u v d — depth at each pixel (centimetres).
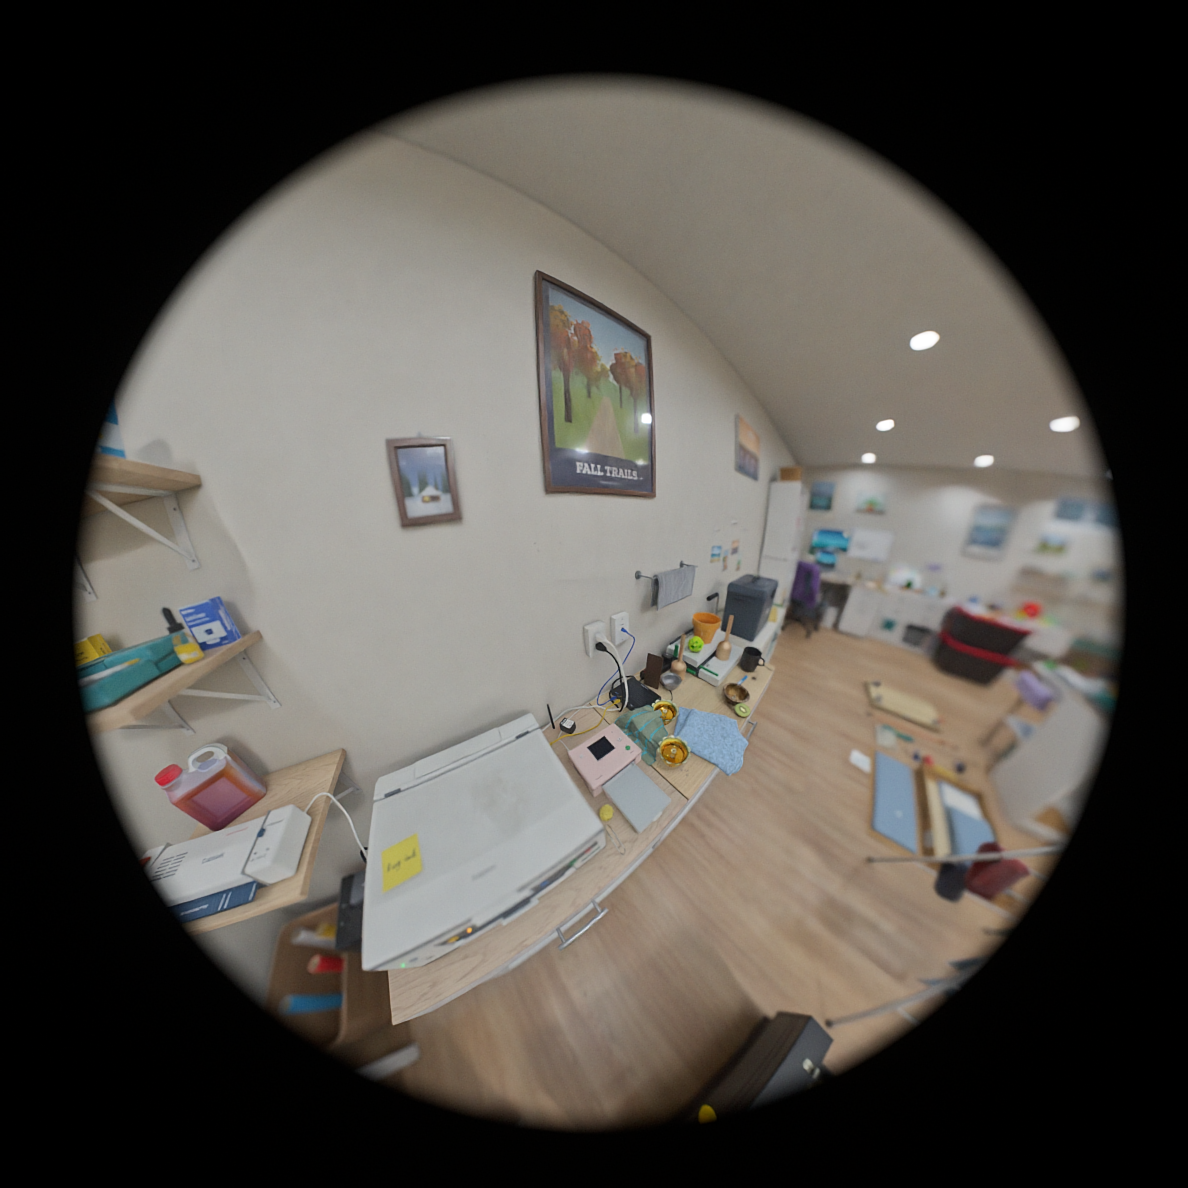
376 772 39.5
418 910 15.1
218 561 14.6
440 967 13.3
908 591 162.5
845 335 45.1
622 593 79.3
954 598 129.4
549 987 28.0
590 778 47.9
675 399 68.8
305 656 27.2
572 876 30.8
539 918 23.3
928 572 151.5
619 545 72.1
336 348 17.0
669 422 70.3
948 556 129.2
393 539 34.5
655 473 71.0
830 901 36.1
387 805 28.5
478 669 53.3
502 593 52.5
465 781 36.7
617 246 32.6
